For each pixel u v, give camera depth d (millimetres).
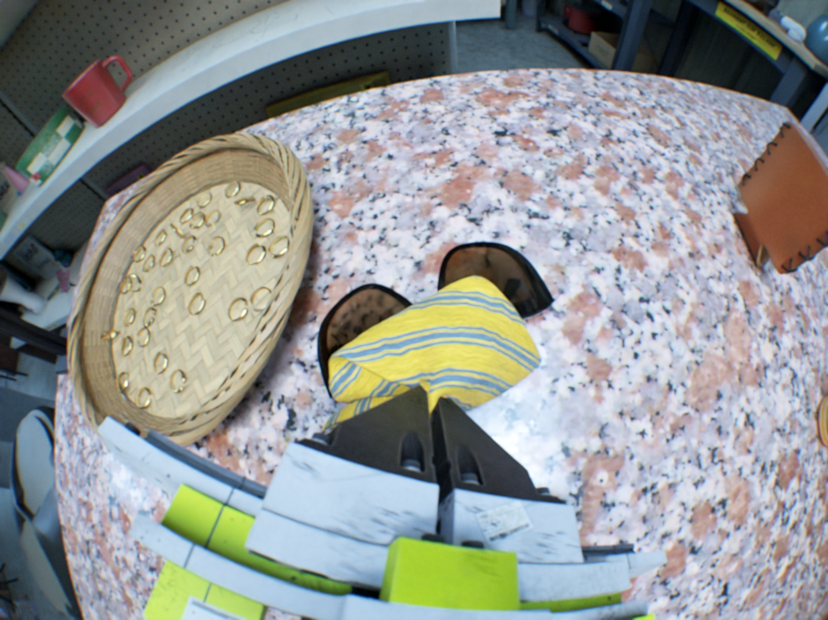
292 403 201
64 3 155
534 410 182
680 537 132
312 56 503
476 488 84
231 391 162
